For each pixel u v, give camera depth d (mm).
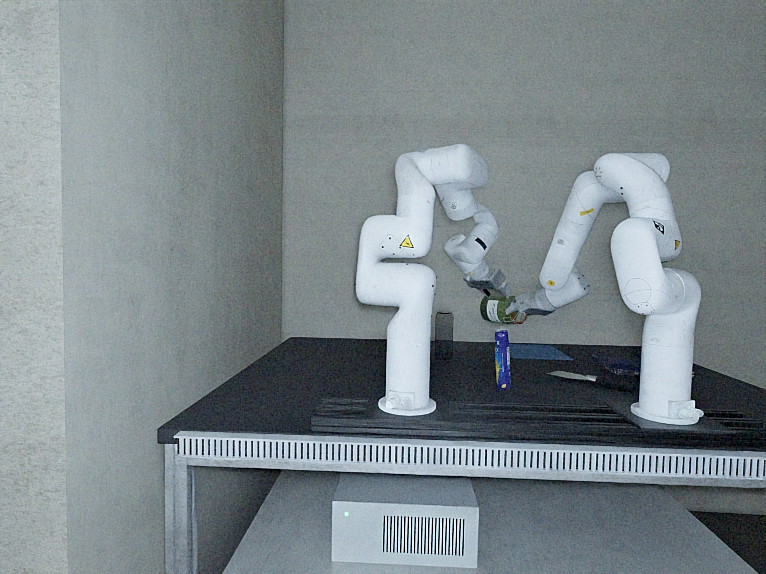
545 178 2202
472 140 2217
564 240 1291
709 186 2151
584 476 979
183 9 1311
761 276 2154
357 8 2226
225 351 1653
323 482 1931
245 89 1784
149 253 1172
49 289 892
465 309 2259
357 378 1452
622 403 1120
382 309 2288
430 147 2233
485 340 2259
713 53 2122
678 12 2124
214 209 1538
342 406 1079
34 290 895
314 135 2270
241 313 1795
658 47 2137
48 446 908
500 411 1063
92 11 951
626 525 1657
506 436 985
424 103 2225
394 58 2225
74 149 910
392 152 2247
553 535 1589
